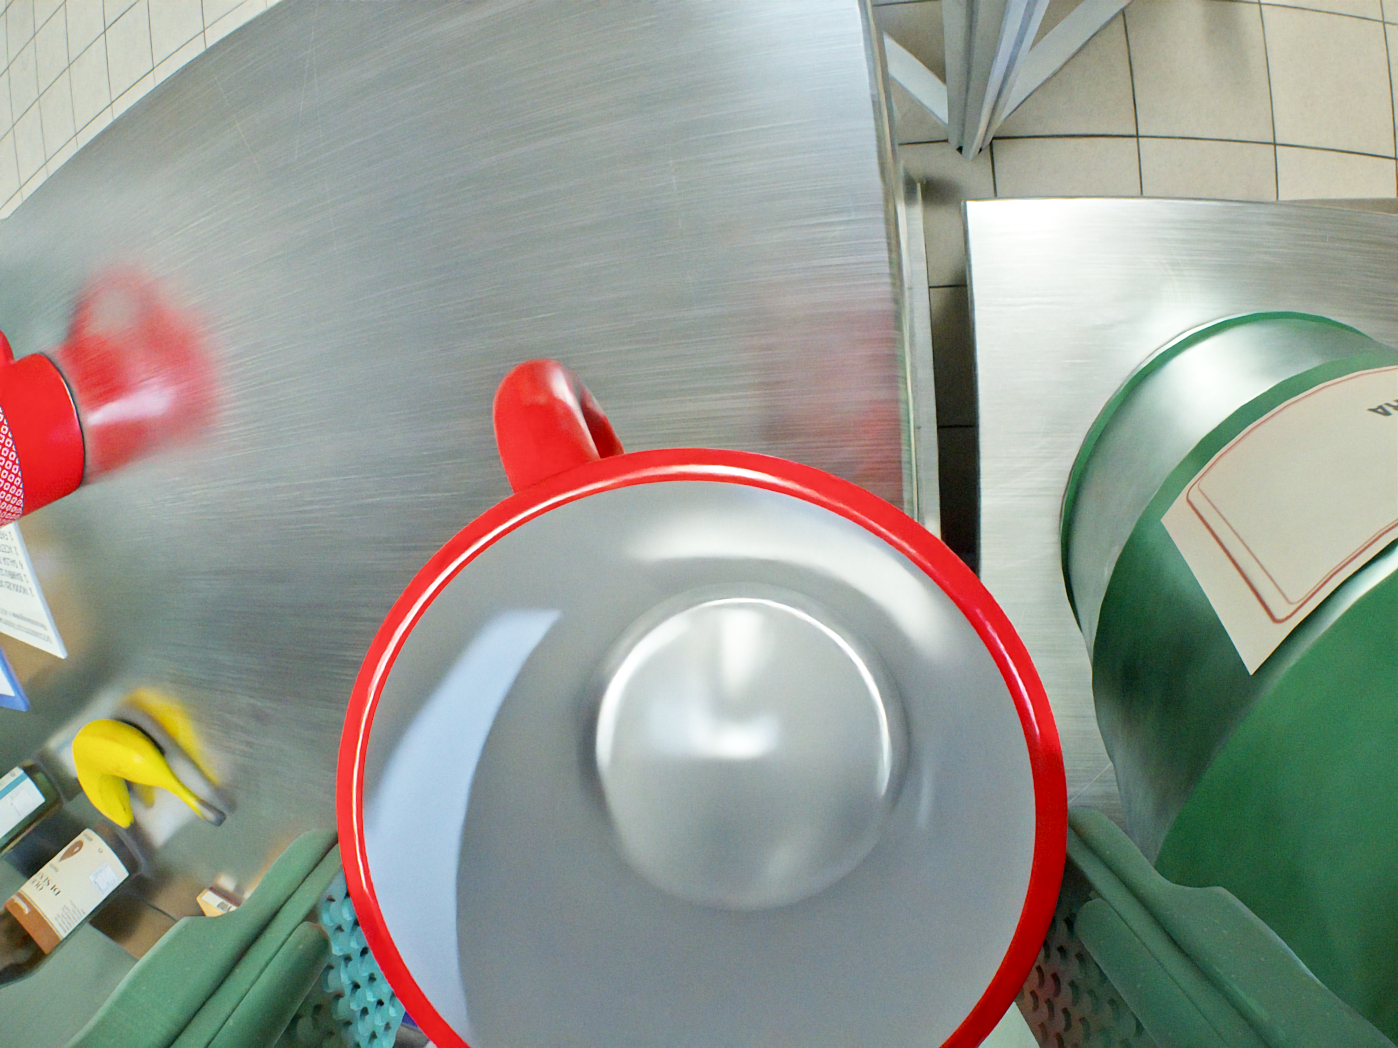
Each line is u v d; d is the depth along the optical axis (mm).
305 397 233
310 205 199
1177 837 187
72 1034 454
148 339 244
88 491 303
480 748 109
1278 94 684
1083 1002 68
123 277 235
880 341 176
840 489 75
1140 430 350
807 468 76
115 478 290
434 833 92
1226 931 57
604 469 77
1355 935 103
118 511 300
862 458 191
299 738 326
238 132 193
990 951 73
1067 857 77
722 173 168
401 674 80
